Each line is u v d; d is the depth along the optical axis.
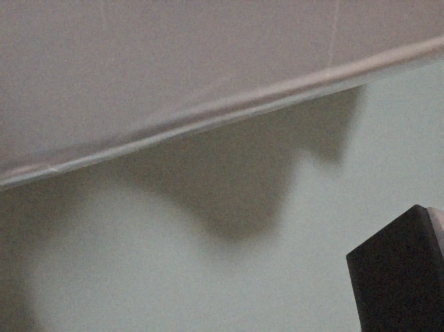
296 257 0.133
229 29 0.100
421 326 0.082
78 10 0.098
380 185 0.136
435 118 0.138
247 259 0.133
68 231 0.130
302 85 0.100
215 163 0.133
